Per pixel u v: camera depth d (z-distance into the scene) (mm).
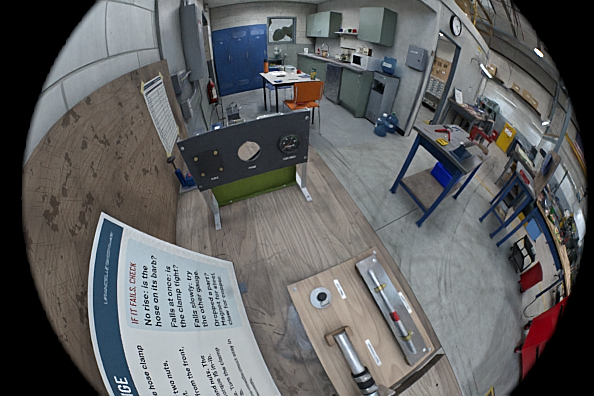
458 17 865
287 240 446
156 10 228
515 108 2421
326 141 2374
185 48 713
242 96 3711
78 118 77
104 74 130
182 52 701
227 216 485
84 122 96
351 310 324
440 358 214
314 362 256
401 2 1252
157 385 62
